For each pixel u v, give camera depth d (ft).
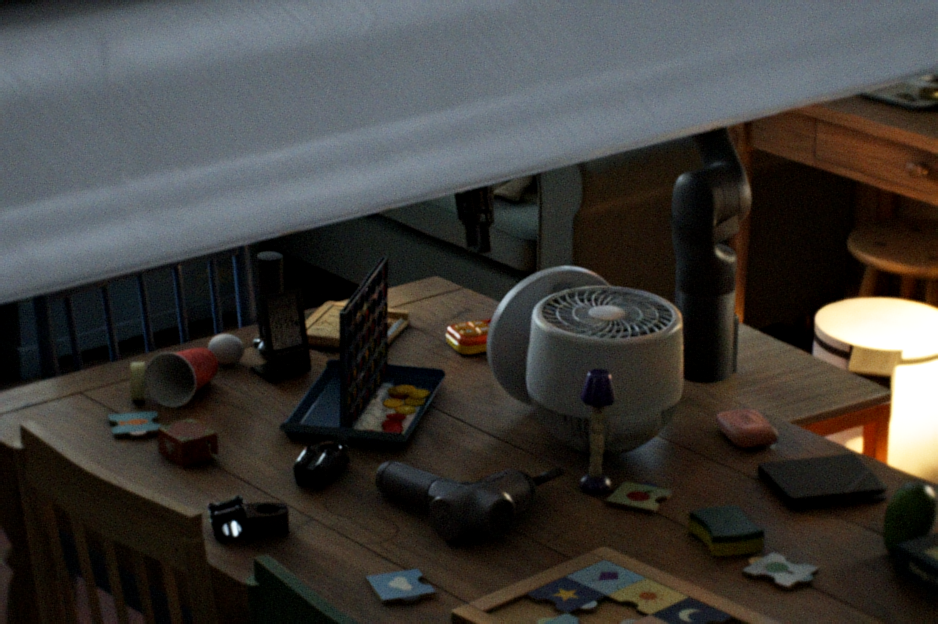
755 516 11.618
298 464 11.798
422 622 10.655
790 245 19.482
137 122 2.190
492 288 18.965
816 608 10.811
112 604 16.221
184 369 12.989
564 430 11.972
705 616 10.646
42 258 2.174
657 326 12.298
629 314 12.043
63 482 11.160
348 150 2.355
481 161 2.451
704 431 12.488
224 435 12.385
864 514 11.654
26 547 12.780
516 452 12.237
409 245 19.606
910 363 16.531
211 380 13.014
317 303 21.162
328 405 12.725
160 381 12.791
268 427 12.478
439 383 12.857
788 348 14.246
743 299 18.704
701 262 13.543
